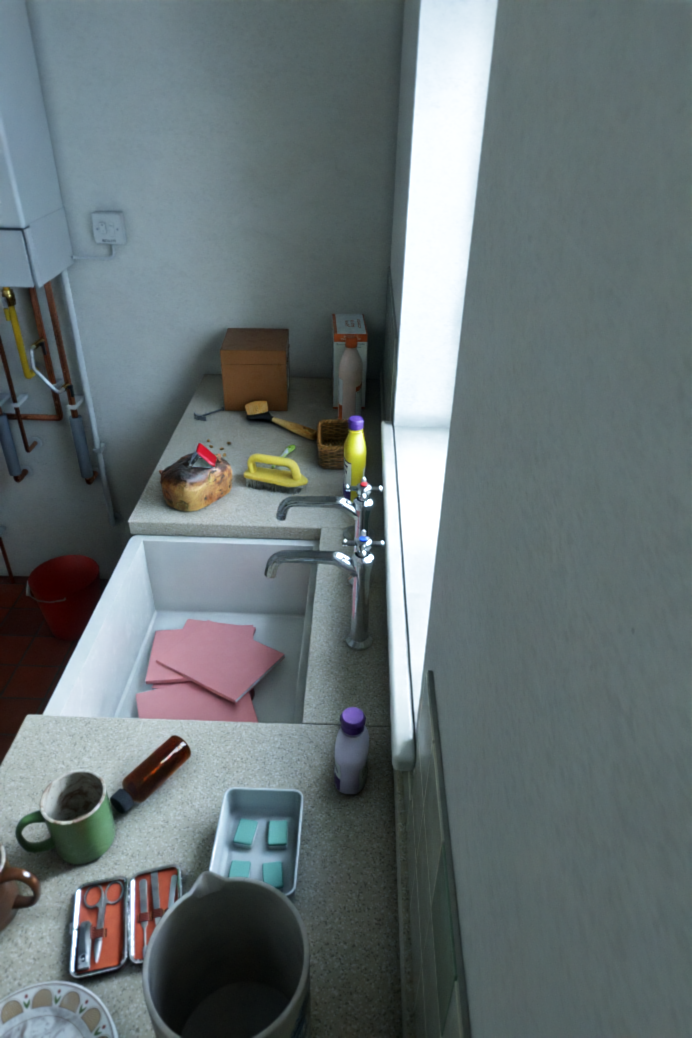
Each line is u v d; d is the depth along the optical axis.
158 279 2.215
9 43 1.749
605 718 0.239
